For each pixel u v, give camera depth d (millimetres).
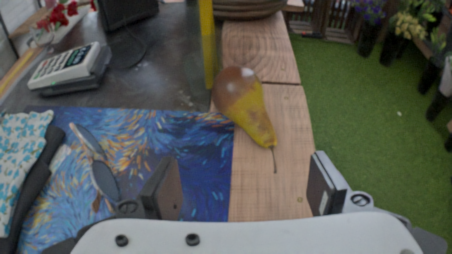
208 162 287
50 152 278
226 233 57
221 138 310
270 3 474
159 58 437
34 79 365
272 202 252
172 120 332
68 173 271
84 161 285
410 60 2057
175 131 319
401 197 1094
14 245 181
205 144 304
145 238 55
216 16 520
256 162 287
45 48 519
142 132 318
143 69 416
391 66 1935
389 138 1391
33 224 214
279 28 509
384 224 51
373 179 1201
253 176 275
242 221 239
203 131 318
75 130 285
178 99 361
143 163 286
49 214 228
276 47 454
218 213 243
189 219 239
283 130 318
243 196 258
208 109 347
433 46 1435
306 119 330
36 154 264
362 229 51
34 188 231
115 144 305
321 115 1537
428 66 1494
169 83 387
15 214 196
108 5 478
